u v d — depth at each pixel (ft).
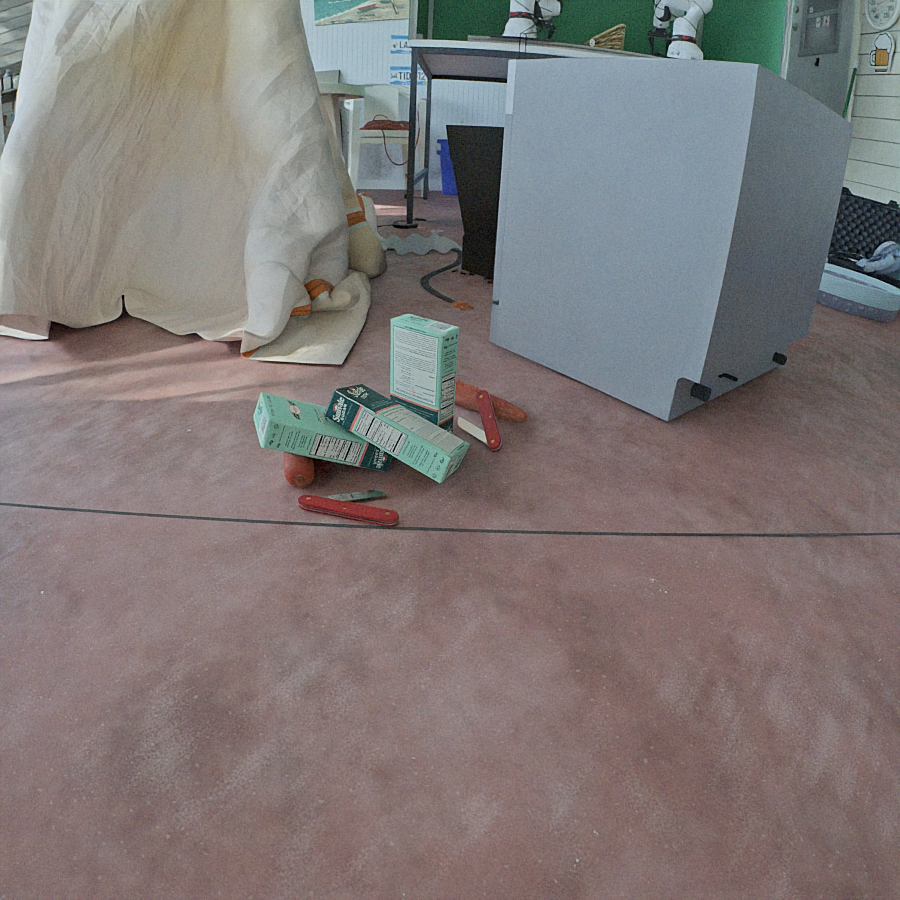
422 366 2.540
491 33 10.478
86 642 1.595
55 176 3.341
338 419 2.379
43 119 3.086
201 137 4.340
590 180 2.916
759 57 7.944
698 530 2.261
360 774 1.330
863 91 7.985
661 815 1.239
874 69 7.442
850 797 1.221
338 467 2.554
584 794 1.299
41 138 3.108
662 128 2.483
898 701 1.479
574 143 2.904
